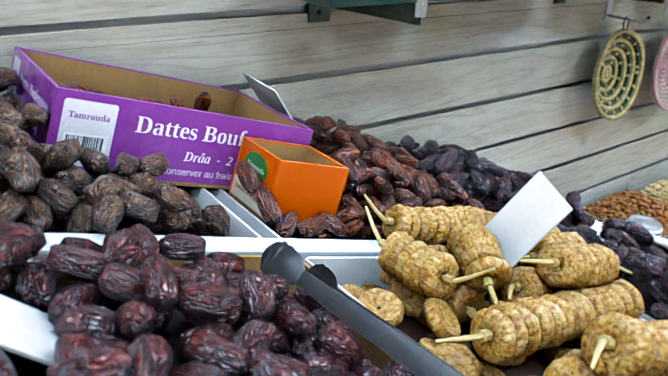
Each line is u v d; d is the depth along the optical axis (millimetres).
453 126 1236
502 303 495
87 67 740
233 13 874
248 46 895
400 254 571
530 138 1416
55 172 505
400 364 385
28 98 624
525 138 1408
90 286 349
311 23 945
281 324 387
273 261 450
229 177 699
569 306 532
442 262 547
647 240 846
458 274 563
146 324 307
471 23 1156
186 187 711
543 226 573
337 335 376
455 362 486
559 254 564
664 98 1611
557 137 1483
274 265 449
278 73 943
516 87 1313
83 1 739
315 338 385
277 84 951
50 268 387
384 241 601
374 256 636
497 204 889
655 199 1583
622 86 1481
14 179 431
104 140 596
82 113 573
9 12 695
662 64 1596
